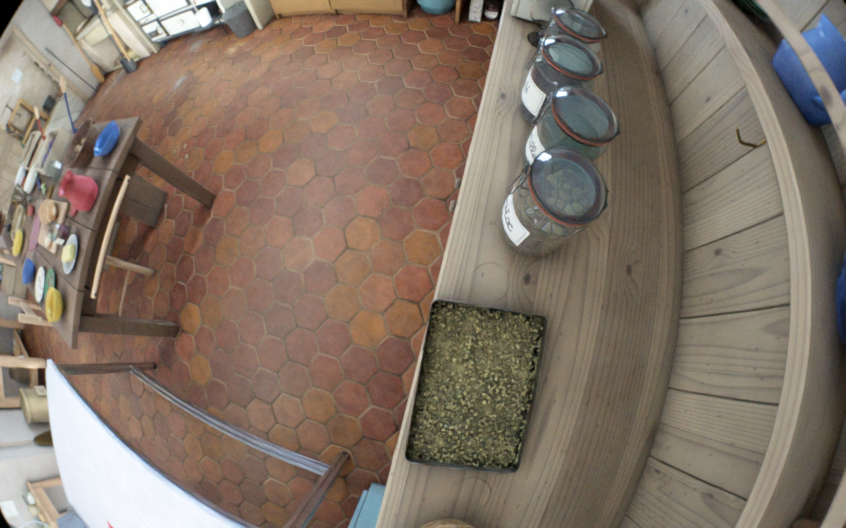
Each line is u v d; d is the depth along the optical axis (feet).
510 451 1.365
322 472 3.355
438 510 1.337
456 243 1.577
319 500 2.616
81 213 2.077
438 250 4.607
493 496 1.354
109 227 2.254
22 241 1.937
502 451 1.371
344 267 4.544
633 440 1.402
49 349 3.947
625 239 1.601
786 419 0.274
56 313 1.673
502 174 1.647
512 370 1.438
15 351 2.936
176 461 3.845
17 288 3.592
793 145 0.356
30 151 1.902
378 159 4.851
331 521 3.836
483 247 1.575
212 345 4.286
